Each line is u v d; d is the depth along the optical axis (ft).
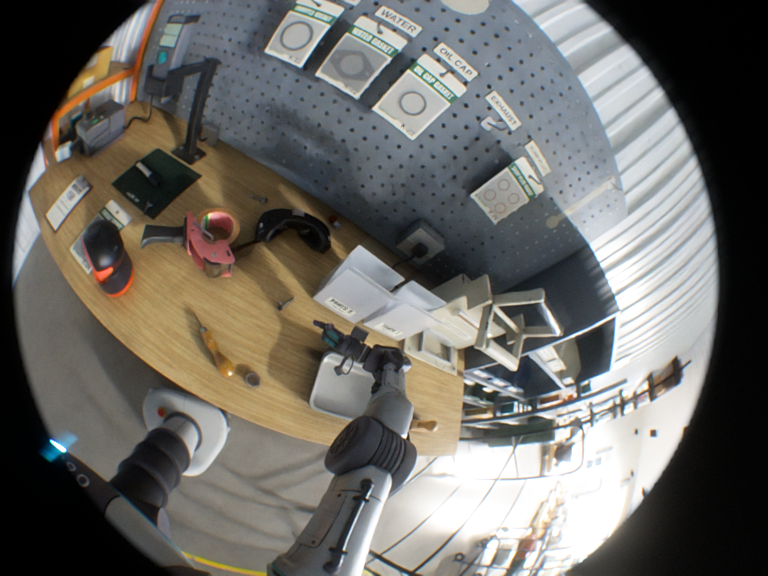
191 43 0.719
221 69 1.057
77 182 0.528
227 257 1.220
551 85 0.757
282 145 1.697
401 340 2.048
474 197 1.589
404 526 3.272
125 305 0.809
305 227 1.775
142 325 0.858
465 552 3.135
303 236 1.844
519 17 0.416
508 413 4.005
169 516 1.007
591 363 2.574
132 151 1.025
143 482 0.340
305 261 1.804
